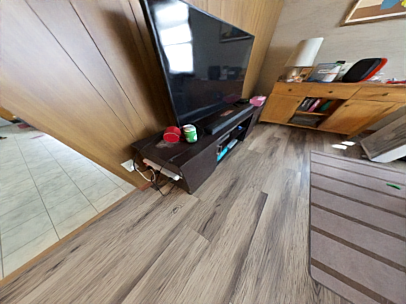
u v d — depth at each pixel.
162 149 0.581
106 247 0.663
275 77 1.719
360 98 1.212
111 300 0.508
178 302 0.499
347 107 1.316
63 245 0.676
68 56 0.349
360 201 0.839
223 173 1.105
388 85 1.059
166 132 0.579
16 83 0.307
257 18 1.000
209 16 0.460
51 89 0.356
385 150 1.149
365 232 0.684
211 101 0.790
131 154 0.702
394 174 1.034
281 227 0.721
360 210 0.788
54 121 0.393
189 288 0.530
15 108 0.325
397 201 0.832
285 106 1.629
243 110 0.927
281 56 1.527
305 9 1.191
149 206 0.856
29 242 0.693
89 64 0.390
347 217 0.754
